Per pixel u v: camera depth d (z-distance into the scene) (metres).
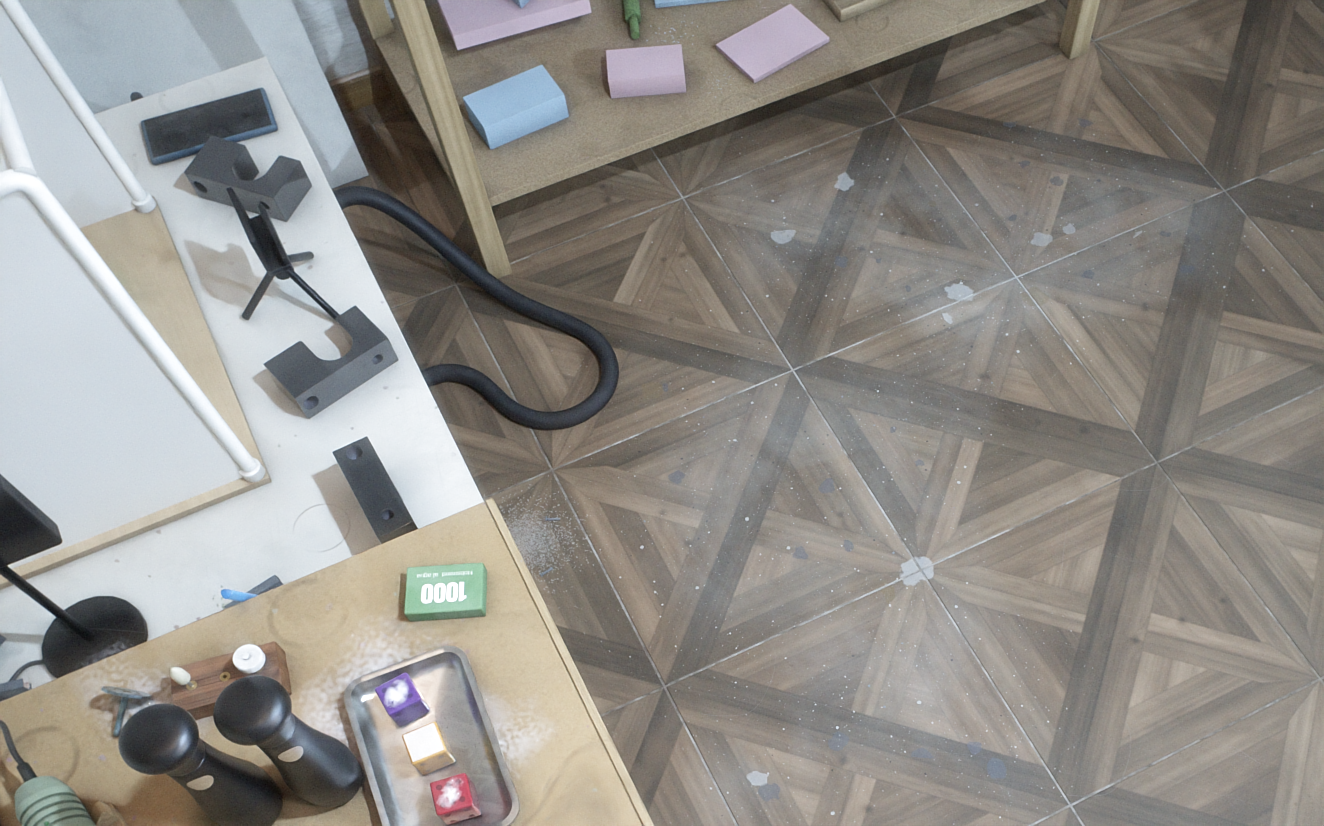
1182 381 2.211
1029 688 1.974
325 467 1.281
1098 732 1.943
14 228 0.929
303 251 1.398
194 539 1.248
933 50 2.554
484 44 2.320
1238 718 1.950
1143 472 2.135
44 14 1.971
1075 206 2.379
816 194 2.399
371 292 1.373
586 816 1.001
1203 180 2.402
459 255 2.225
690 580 2.061
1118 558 2.068
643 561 2.076
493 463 2.158
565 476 2.146
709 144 2.455
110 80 2.088
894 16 2.338
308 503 1.264
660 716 1.963
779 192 2.402
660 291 2.307
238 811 0.947
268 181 1.389
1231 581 2.048
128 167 1.369
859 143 2.452
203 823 1.002
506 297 2.257
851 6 2.316
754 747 1.939
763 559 2.075
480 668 1.055
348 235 1.407
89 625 1.197
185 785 0.898
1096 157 2.430
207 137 1.457
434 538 1.107
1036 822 1.886
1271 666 1.985
